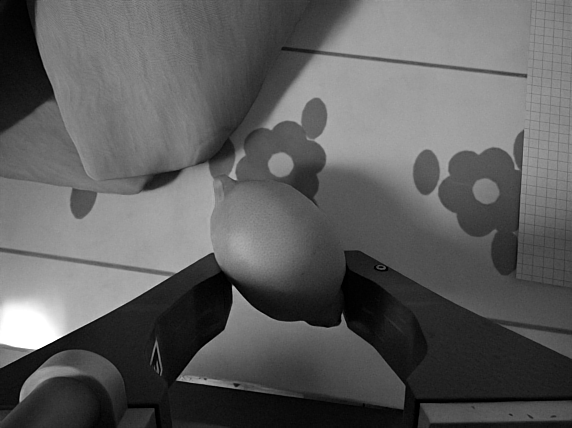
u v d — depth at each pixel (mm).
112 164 129
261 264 100
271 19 133
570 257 143
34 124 147
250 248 101
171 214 151
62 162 141
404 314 88
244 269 103
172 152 135
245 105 144
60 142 143
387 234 147
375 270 112
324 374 139
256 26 130
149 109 128
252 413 200
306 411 210
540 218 146
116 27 118
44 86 154
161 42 120
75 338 75
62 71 125
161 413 58
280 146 155
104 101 126
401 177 151
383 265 115
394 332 94
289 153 154
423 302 89
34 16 126
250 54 134
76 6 117
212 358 141
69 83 125
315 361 139
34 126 146
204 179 153
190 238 149
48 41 125
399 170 152
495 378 61
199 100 130
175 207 151
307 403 221
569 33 160
